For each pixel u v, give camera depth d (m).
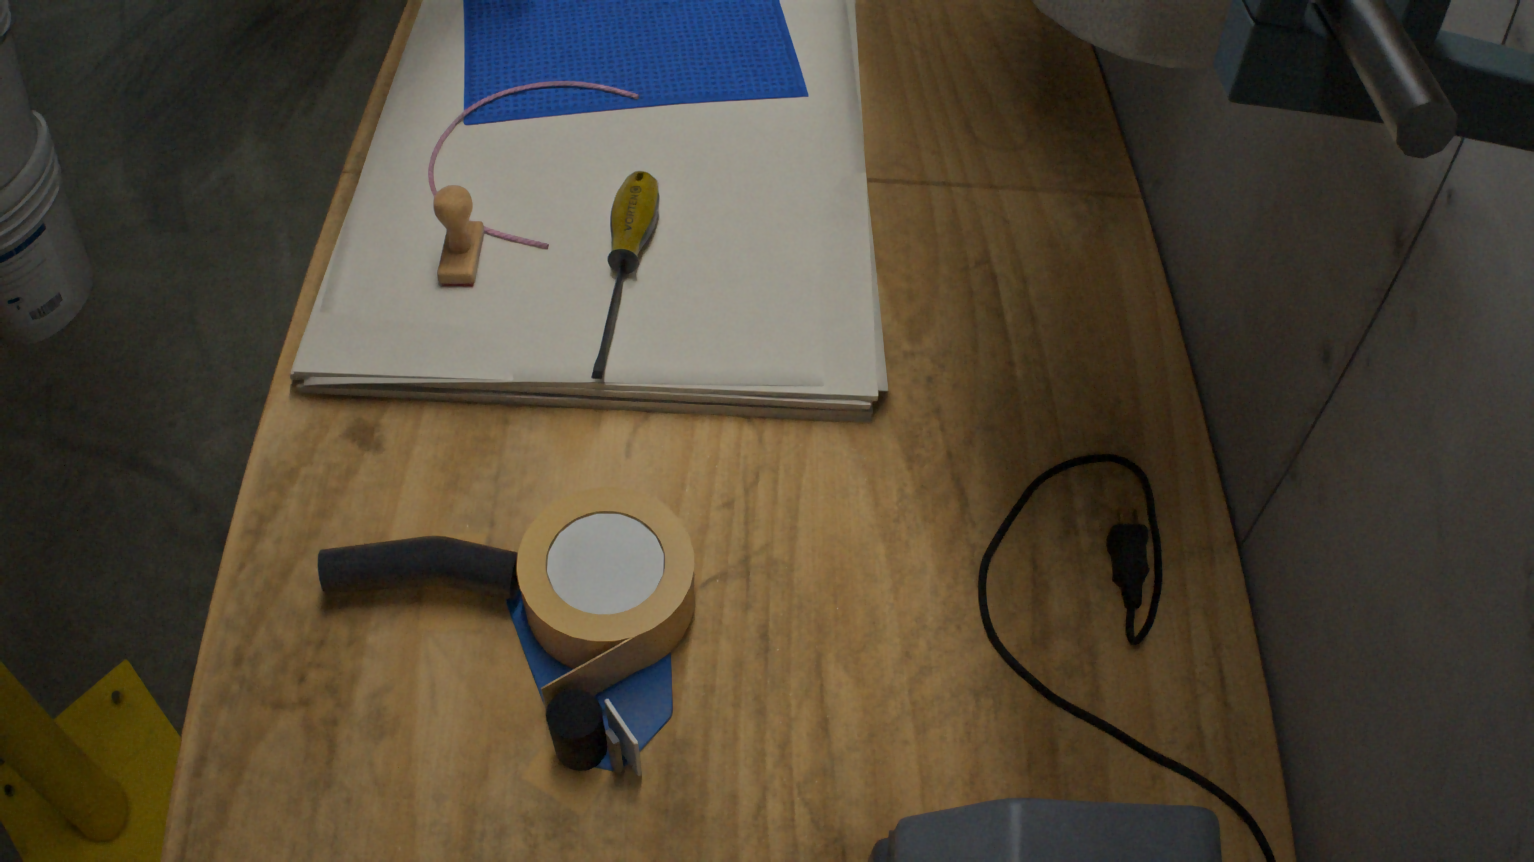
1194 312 0.988
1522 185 0.508
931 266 1.036
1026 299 1.017
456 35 1.175
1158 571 0.848
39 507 1.832
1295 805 0.740
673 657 0.801
